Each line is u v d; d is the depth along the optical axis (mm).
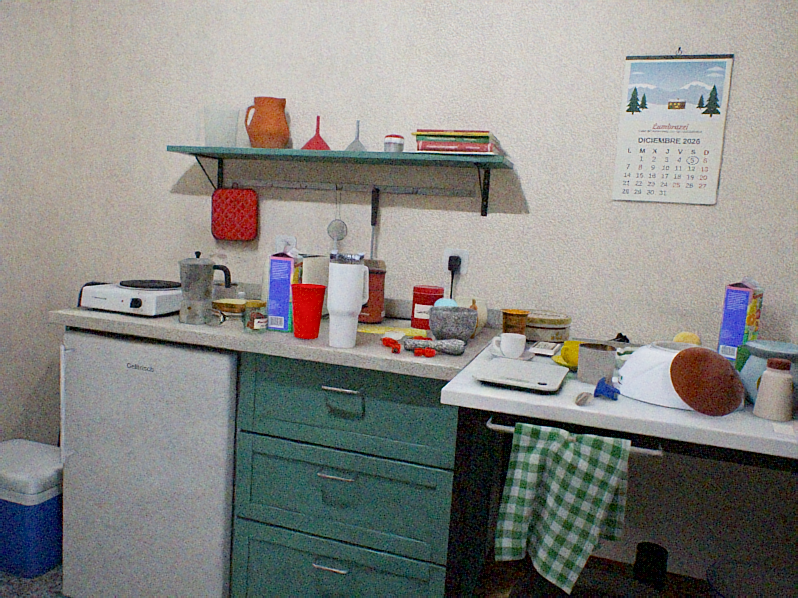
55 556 2066
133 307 1733
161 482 1709
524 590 1645
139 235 2412
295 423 1591
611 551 1956
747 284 1652
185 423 1667
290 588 1646
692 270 1812
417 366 1431
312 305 1580
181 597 1723
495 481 2054
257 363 1609
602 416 1117
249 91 2209
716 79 1741
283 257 1656
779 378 1132
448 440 1465
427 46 1996
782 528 1798
